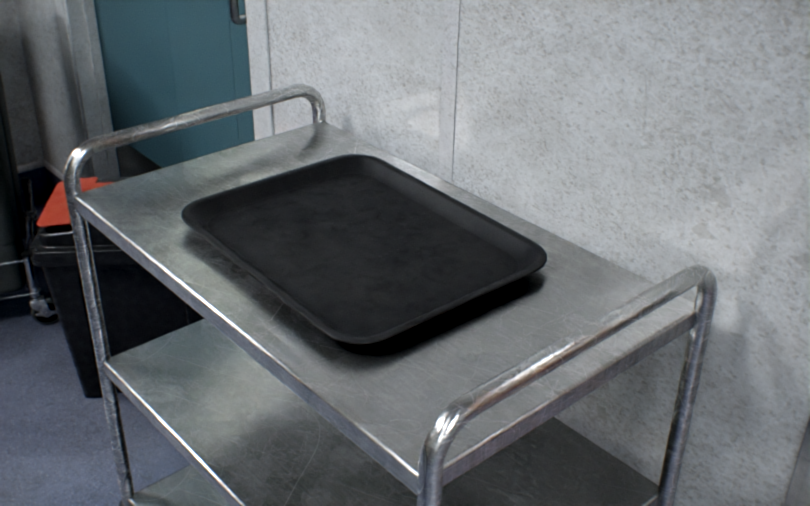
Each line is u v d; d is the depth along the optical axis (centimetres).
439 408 102.6
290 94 166.1
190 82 237.6
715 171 119.5
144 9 244.2
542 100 138.2
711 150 119.0
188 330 170.0
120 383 157.8
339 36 171.1
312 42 178.2
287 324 116.2
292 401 153.0
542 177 143.2
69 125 292.5
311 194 146.6
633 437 146.1
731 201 119.1
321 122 173.1
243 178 152.0
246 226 137.3
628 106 126.7
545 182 143.1
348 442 144.6
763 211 116.1
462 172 157.1
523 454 142.9
